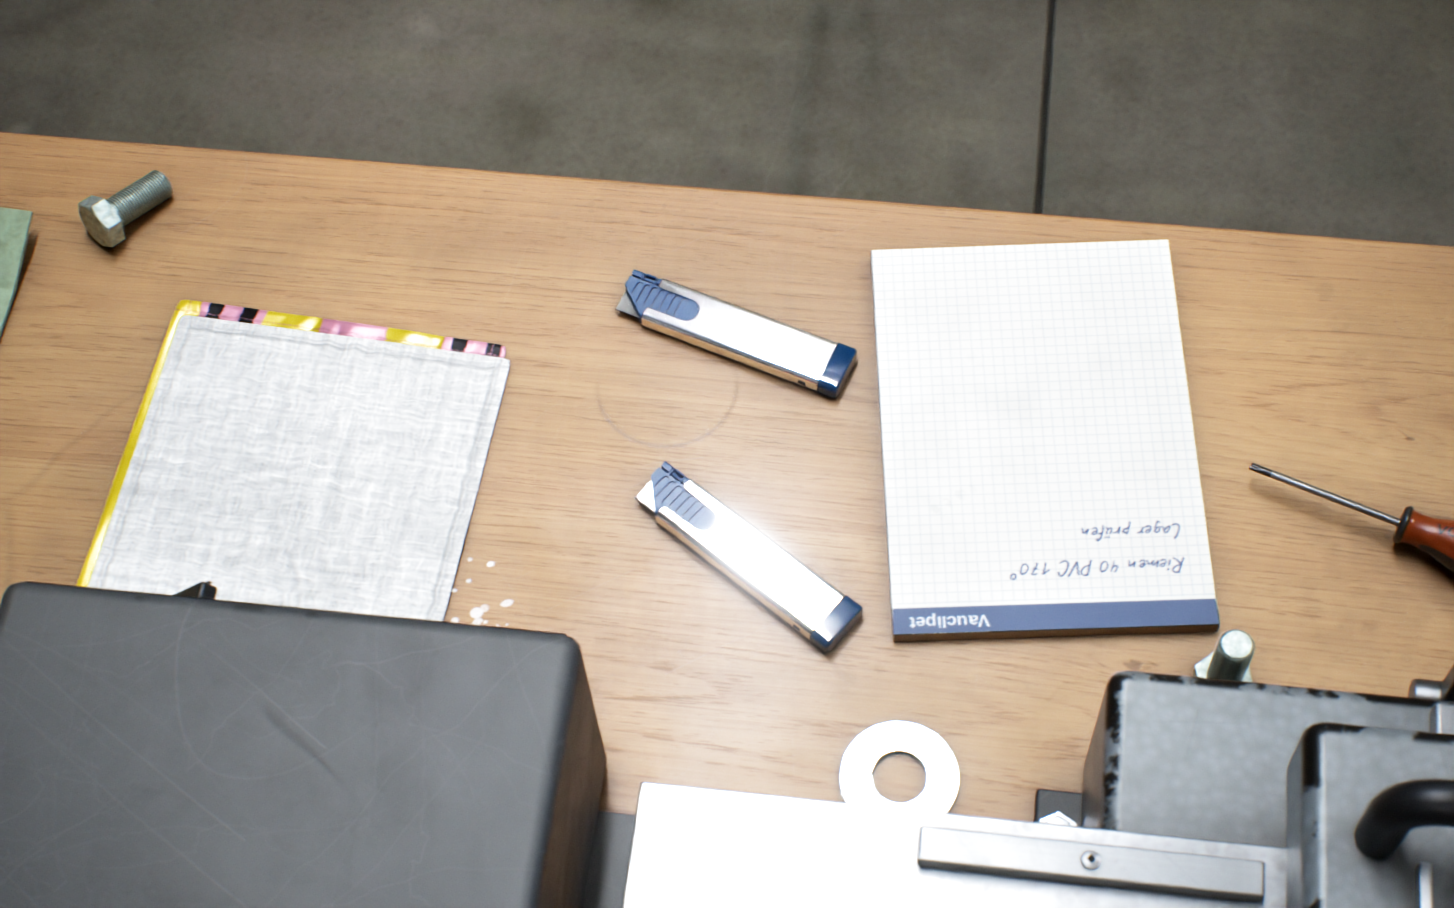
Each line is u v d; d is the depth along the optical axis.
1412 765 0.806
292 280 1.134
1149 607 1.022
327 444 1.084
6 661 0.896
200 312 1.125
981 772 0.996
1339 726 0.816
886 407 1.077
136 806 0.865
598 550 1.055
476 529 1.063
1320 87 2.234
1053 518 1.046
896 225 1.137
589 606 1.042
